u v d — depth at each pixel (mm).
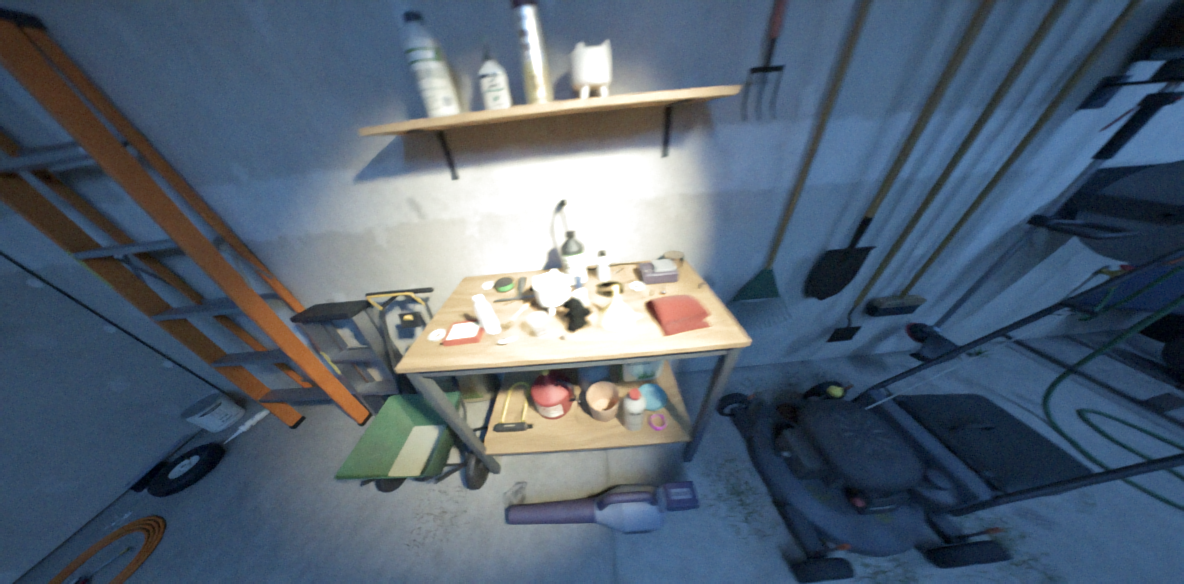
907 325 1287
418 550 933
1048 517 827
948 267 1123
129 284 904
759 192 902
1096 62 681
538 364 672
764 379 1433
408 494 1097
